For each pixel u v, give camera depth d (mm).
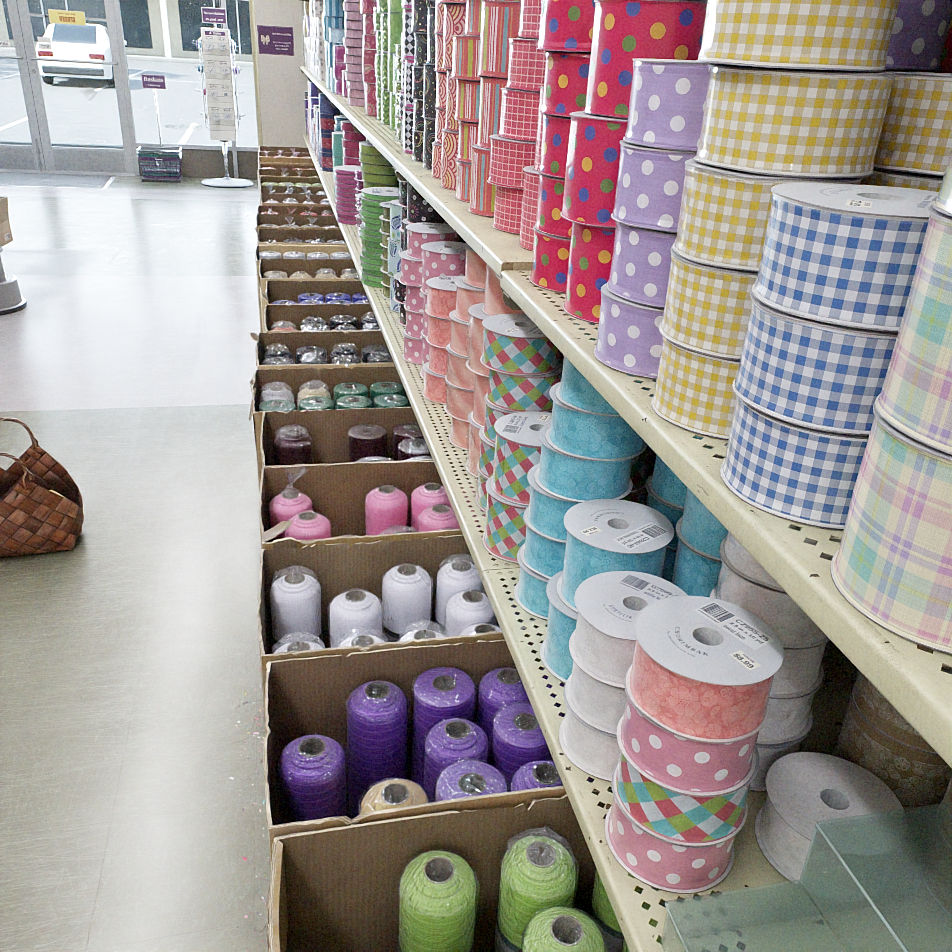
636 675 818
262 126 6893
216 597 2717
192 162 9984
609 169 890
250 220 8021
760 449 580
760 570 891
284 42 6675
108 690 2320
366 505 1846
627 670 934
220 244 7083
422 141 2013
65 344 4734
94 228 7348
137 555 2909
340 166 3824
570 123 998
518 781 1153
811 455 556
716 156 633
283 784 1161
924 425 435
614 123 871
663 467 1185
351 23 3328
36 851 1870
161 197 8802
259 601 1411
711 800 819
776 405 559
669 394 715
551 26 967
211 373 4460
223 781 2061
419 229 2115
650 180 750
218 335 5012
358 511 1917
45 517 2816
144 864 1851
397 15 2521
